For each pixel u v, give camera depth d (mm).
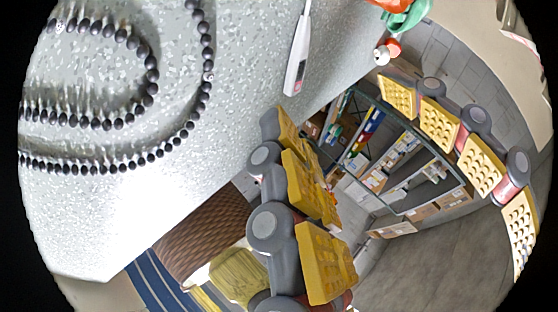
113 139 67
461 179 861
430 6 171
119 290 110
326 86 257
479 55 233
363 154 2369
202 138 135
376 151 2158
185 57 80
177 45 71
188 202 174
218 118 136
